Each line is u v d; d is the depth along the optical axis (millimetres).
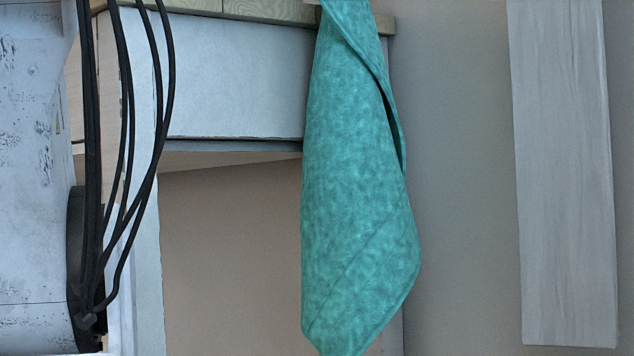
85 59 632
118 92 932
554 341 979
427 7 1161
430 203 1161
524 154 1009
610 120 991
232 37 1042
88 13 623
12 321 754
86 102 646
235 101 1039
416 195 1176
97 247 713
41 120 698
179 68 991
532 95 1002
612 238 938
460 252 1130
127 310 785
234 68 1041
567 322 969
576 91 965
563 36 976
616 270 940
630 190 975
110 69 942
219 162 1282
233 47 1042
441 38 1147
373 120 1050
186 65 997
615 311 935
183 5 974
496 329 1094
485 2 1101
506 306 1084
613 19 986
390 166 1053
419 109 1172
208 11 998
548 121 988
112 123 940
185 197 1501
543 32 993
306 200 1074
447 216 1143
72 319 762
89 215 692
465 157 1124
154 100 967
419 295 1174
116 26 700
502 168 1088
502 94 1087
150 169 731
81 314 752
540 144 995
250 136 1051
